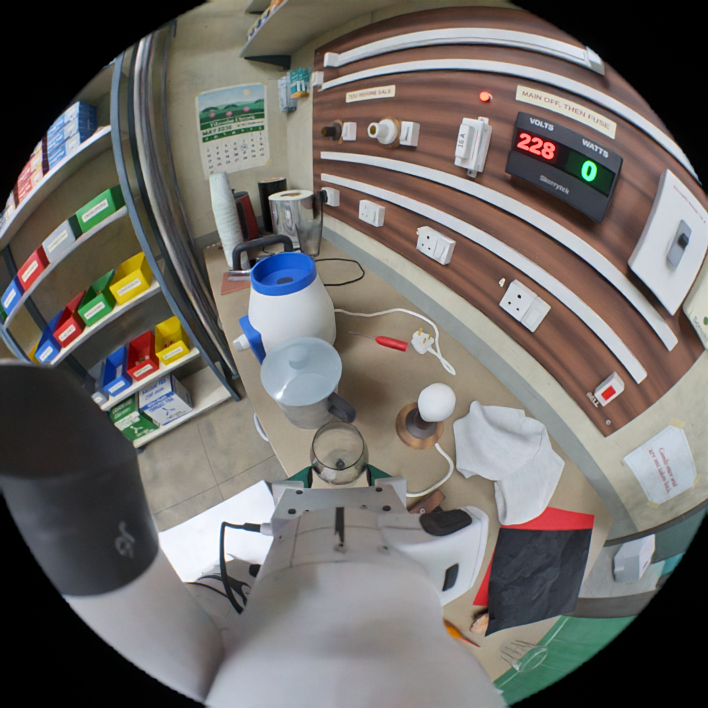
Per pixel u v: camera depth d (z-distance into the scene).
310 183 0.753
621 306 0.181
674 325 0.097
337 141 0.476
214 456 1.069
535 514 0.272
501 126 0.194
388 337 0.502
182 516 0.816
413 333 0.546
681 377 0.091
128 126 0.228
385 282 0.674
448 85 0.195
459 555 0.084
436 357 0.504
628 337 0.182
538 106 0.122
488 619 0.149
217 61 0.235
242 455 1.098
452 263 0.434
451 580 0.078
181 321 0.752
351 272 0.699
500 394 0.448
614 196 0.119
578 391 0.291
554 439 0.376
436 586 0.076
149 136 0.307
